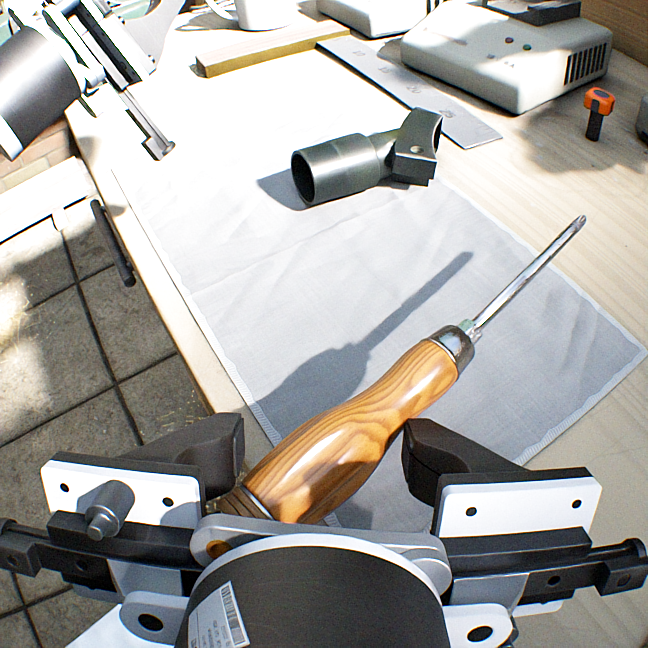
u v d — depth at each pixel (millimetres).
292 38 539
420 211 352
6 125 209
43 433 1274
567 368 266
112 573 113
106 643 532
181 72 543
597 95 374
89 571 119
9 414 1317
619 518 212
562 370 266
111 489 118
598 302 295
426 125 362
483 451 166
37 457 1228
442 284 310
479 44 434
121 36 233
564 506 122
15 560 114
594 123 394
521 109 418
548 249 240
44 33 206
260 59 532
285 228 350
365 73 486
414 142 347
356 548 95
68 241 1766
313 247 336
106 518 111
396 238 337
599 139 409
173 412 1296
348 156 335
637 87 485
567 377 263
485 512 123
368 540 106
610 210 348
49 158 2078
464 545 121
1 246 1803
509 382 264
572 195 359
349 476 180
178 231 358
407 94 455
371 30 543
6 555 114
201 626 80
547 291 301
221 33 619
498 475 129
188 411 1298
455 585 114
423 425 189
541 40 409
